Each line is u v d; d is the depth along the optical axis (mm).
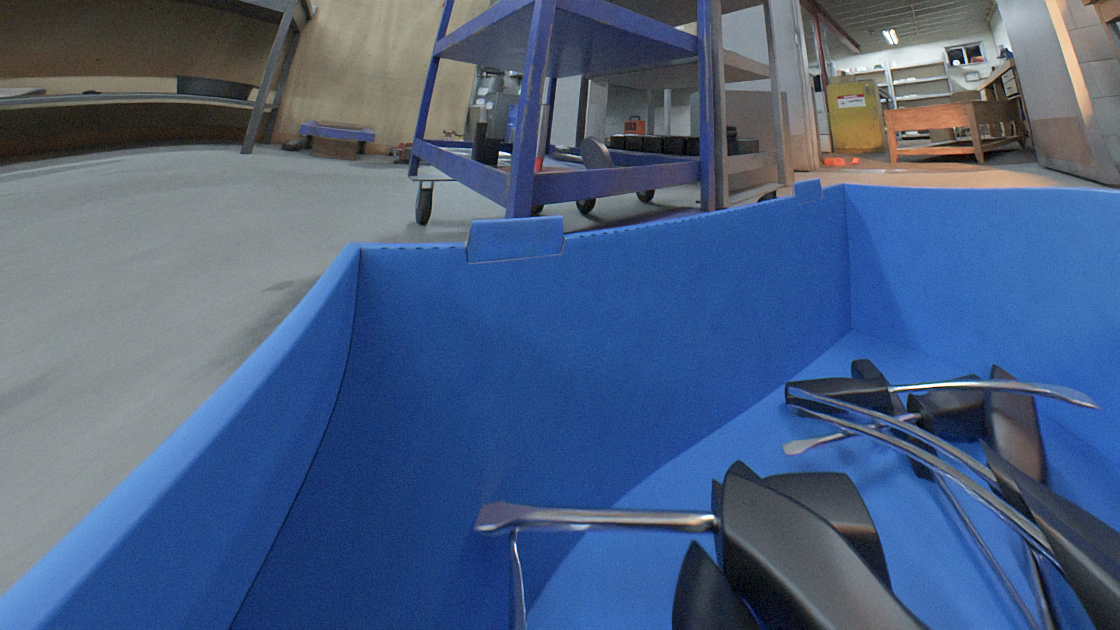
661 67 986
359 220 703
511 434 155
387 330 143
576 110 2563
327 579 113
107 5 1186
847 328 374
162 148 1047
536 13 476
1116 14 1061
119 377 256
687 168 671
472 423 147
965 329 278
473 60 976
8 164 943
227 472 66
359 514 118
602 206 1205
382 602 119
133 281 362
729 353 266
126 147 1064
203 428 59
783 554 118
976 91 4404
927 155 2811
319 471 115
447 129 2383
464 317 170
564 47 773
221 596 89
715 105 818
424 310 159
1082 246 230
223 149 1124
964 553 161
